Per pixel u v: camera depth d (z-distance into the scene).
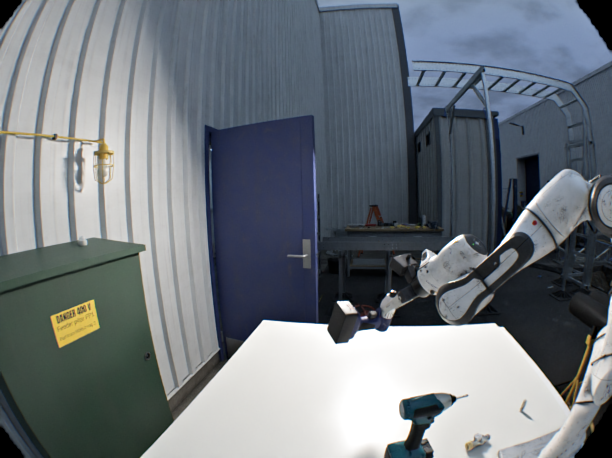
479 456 0.511
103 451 0.721
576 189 0.364
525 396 0.688
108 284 0.937
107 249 0.986
